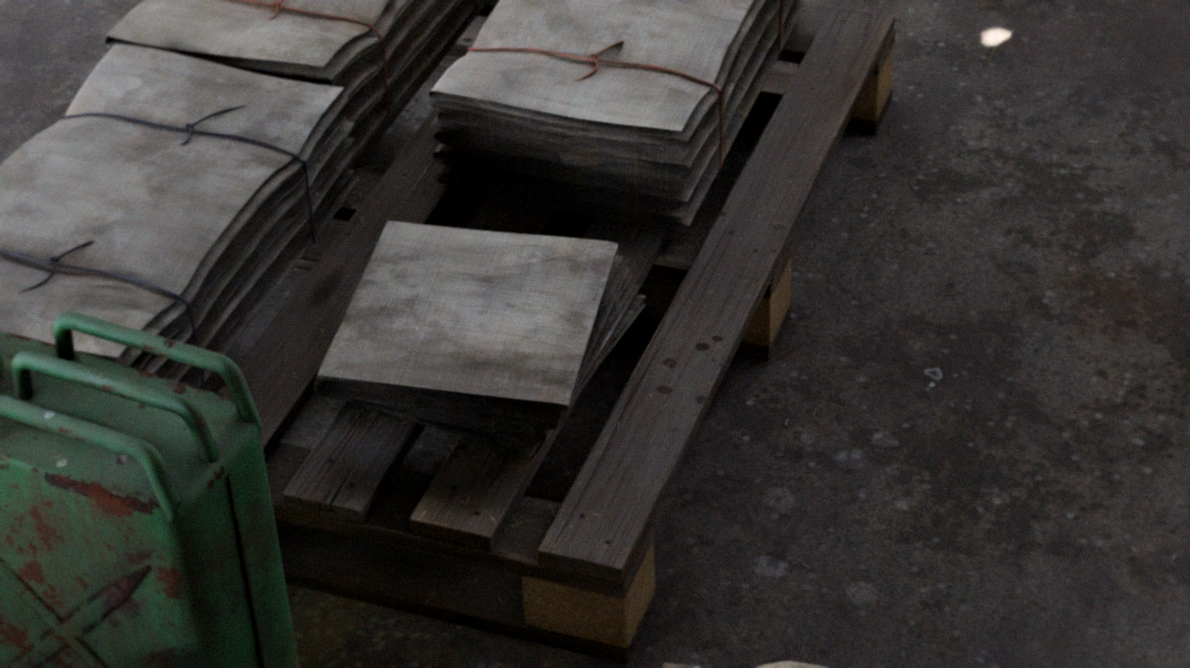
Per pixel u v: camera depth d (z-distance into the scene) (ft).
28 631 7.279
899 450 8.643
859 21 10.348
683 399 8.203
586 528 7.668
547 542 7.619
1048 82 10.746
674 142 8.816
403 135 10.585
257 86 9.182
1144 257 9.586
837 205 9.985
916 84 10.777
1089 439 8.652
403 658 7.857
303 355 8.497
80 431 6.535
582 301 8.271
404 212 9.239
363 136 9.680
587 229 9.094
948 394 8.902
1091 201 9.935
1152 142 10.295
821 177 10.168
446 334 8.116
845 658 7.777
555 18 9.485
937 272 9.556
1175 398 8.829
